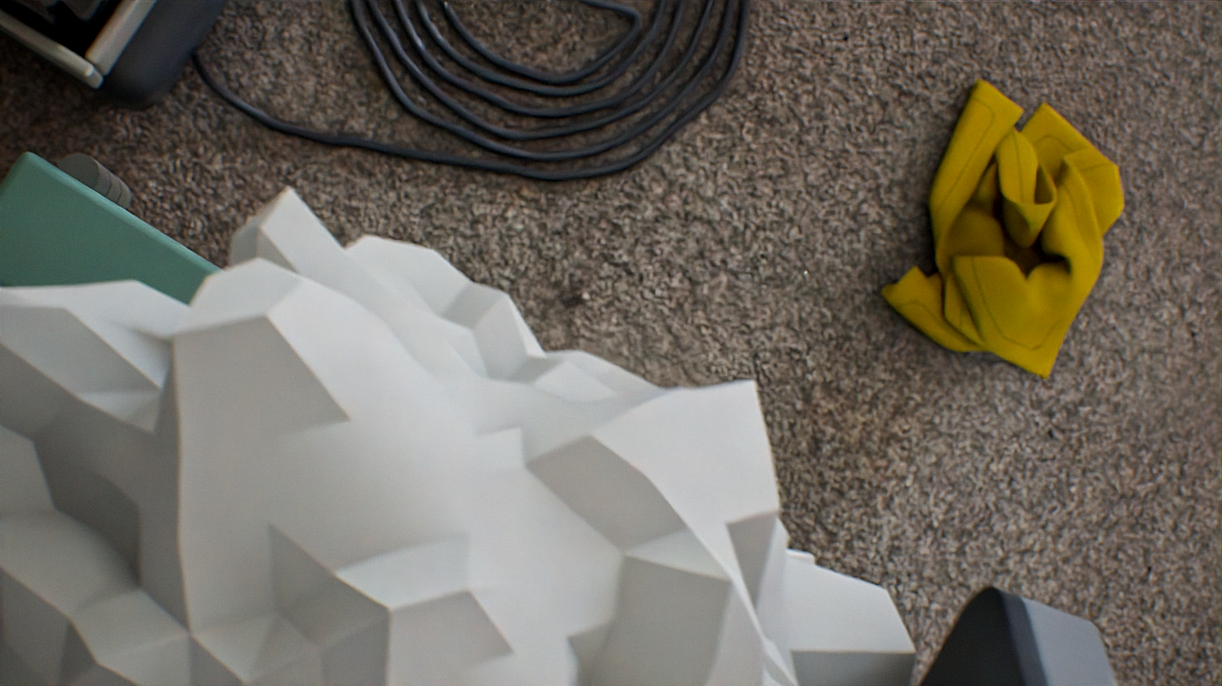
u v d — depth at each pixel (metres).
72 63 0.919
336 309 0.090
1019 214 1.092
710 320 1.096
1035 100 1.128
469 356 0.099
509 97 1.076
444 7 1.064
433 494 0.089
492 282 1.075
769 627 0.106
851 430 1.110
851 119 1.109
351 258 0.097
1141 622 1.141
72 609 0.089
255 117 1.045
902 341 1.115
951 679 0.112
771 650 0.105
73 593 0.089
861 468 1.111
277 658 0.087
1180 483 1.145
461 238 1.072
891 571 1.115
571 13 1.082
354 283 0.097
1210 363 1.148
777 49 1.102
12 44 1.030
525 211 1.078
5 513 0.093
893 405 1.114
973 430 1.123
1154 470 1.142
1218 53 1.148
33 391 0.093
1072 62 1.132
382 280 0.101
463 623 0.088
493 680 0.090
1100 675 0.105
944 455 1.120
